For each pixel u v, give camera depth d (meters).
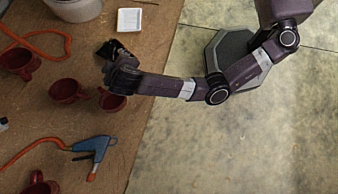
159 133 2.077
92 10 1.348
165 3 1.557
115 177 1.225
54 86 1.219
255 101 2.368
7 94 1.229
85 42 1.372
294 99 2.483
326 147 2.419
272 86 2.463
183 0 1.596
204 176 2.067
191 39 2.396
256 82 2.206
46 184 1.162
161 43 1.470
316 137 2.422
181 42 2.361
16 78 1.255
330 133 2.475
